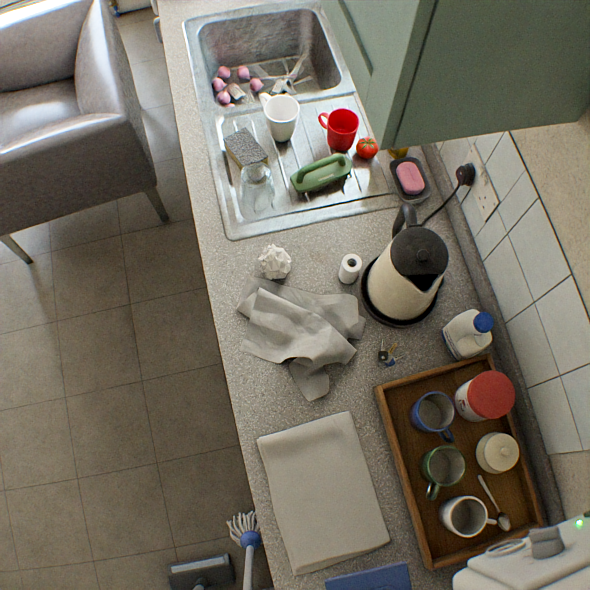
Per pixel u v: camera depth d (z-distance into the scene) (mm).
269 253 1161
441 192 1272
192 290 2152
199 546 1822
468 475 1055
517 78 589
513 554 460
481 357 1100
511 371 1099
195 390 2017
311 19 1525
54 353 2050
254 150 1268
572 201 785
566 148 765
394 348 1149
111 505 1861
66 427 1953
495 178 1012
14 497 1851
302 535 1013
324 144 1331
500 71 571
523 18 488
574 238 803
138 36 2622
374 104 657
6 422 1949
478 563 474
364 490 1047
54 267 2174
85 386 2009
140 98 2477
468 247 1191
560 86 621
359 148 1286
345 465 1064
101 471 1902
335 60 1425
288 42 1614
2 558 1765
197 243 2222
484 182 1047
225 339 1154
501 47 529
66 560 1781
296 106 1253
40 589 1735
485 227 1108
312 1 1504
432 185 1294
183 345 2075
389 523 1030
